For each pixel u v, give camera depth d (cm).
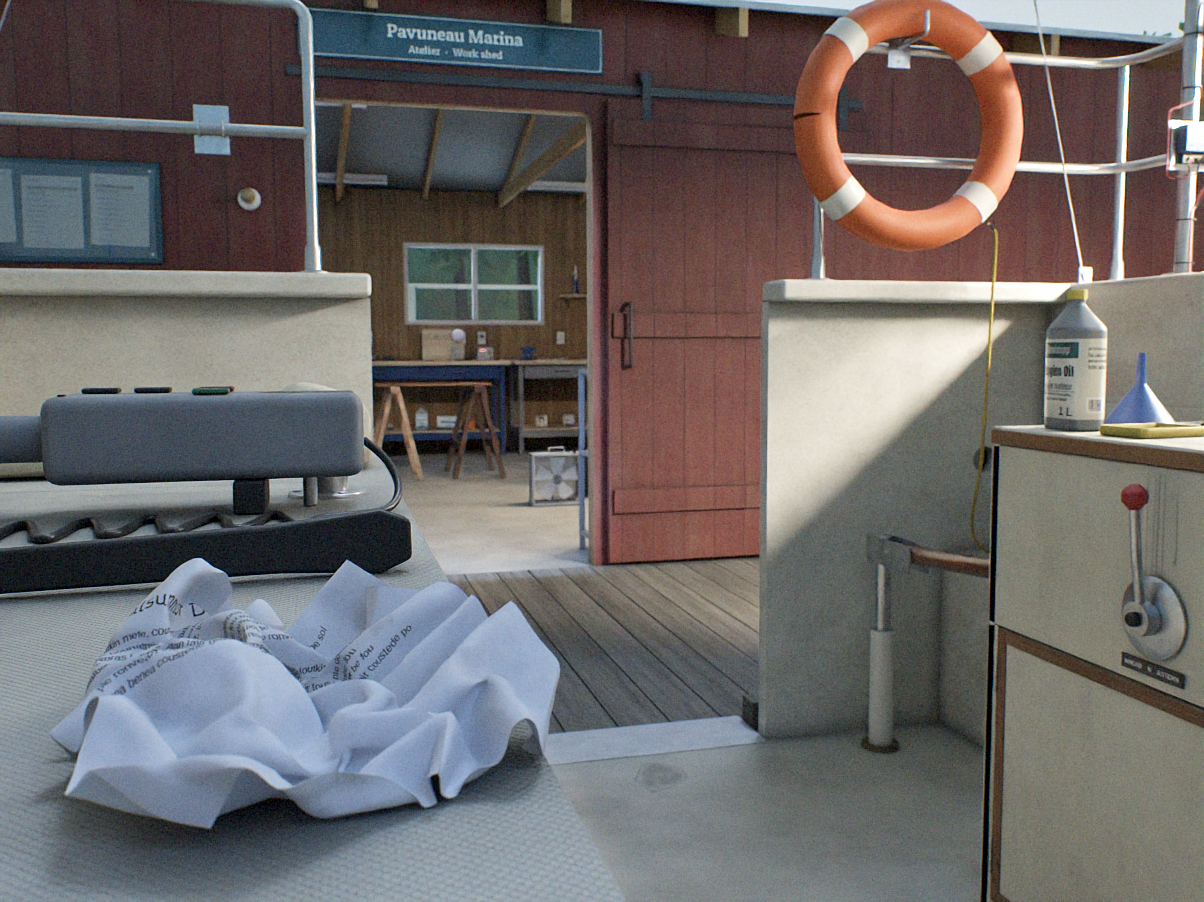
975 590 265.7
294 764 31.1
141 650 38.0
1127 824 153.2
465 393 875.6
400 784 31.0
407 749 31.3
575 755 259.9
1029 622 173.5
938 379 275.1
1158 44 533.4
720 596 428.3
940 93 515.1
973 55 254.8
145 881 26.6
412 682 37.0
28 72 413.3
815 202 259.4
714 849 211.4
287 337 232.6
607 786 242.1
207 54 429.3
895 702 279.7
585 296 1064.1
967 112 519.7
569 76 467.9
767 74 491.5
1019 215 531.9
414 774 31.3
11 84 412.2
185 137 429.8
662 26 476.8
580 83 467.8
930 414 275.3
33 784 32.6
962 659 272.0
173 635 39.3
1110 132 541.6
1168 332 242.1
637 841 214.9
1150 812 148.9
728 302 490.3
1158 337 245.0
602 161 474.9
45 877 26.8
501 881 26.5
